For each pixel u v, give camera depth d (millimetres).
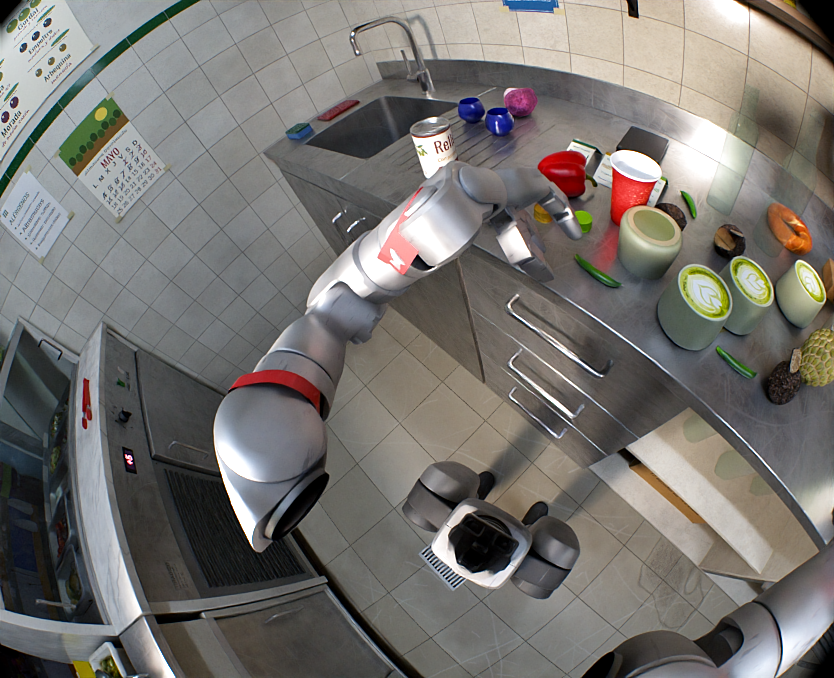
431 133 481
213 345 1392
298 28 748
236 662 406
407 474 1225
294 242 1389
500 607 883
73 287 750
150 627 310
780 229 285
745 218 346
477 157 591
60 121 390
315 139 931
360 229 926
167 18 423
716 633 69
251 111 889
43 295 650
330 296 295
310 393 205
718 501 468
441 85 876
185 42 540
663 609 656
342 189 777
